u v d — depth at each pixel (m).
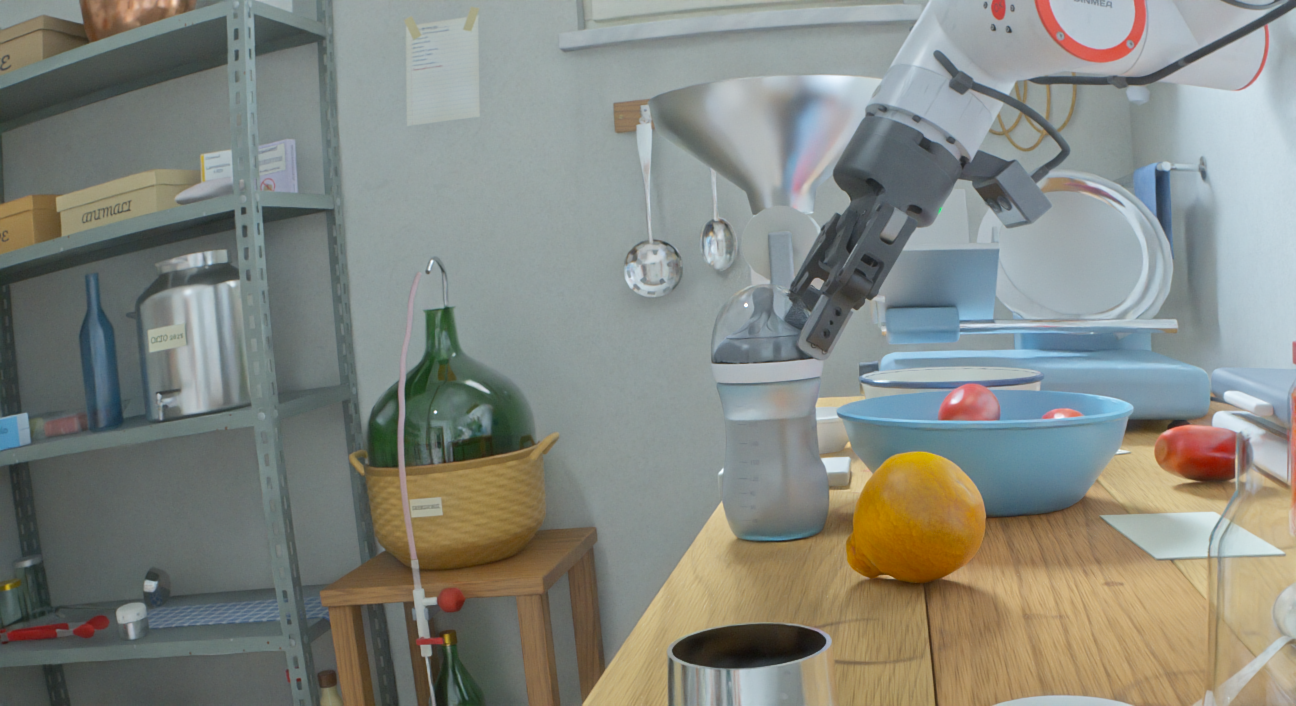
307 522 2.492
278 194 1.991
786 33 2.089
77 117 2.235
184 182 2.070
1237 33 0.652
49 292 2.373
